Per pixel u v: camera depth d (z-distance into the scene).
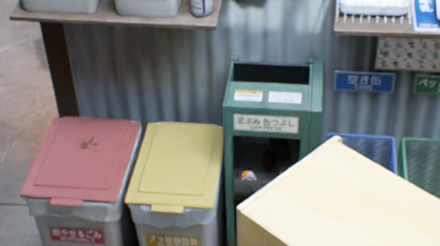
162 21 2.349
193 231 2.581
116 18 2.369
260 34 2.642
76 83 2.855
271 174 2.735
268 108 2.424
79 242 2.686
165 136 2.735
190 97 2.850
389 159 2.829
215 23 2.333
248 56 2.688
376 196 1.891
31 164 3.525
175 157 2.649
